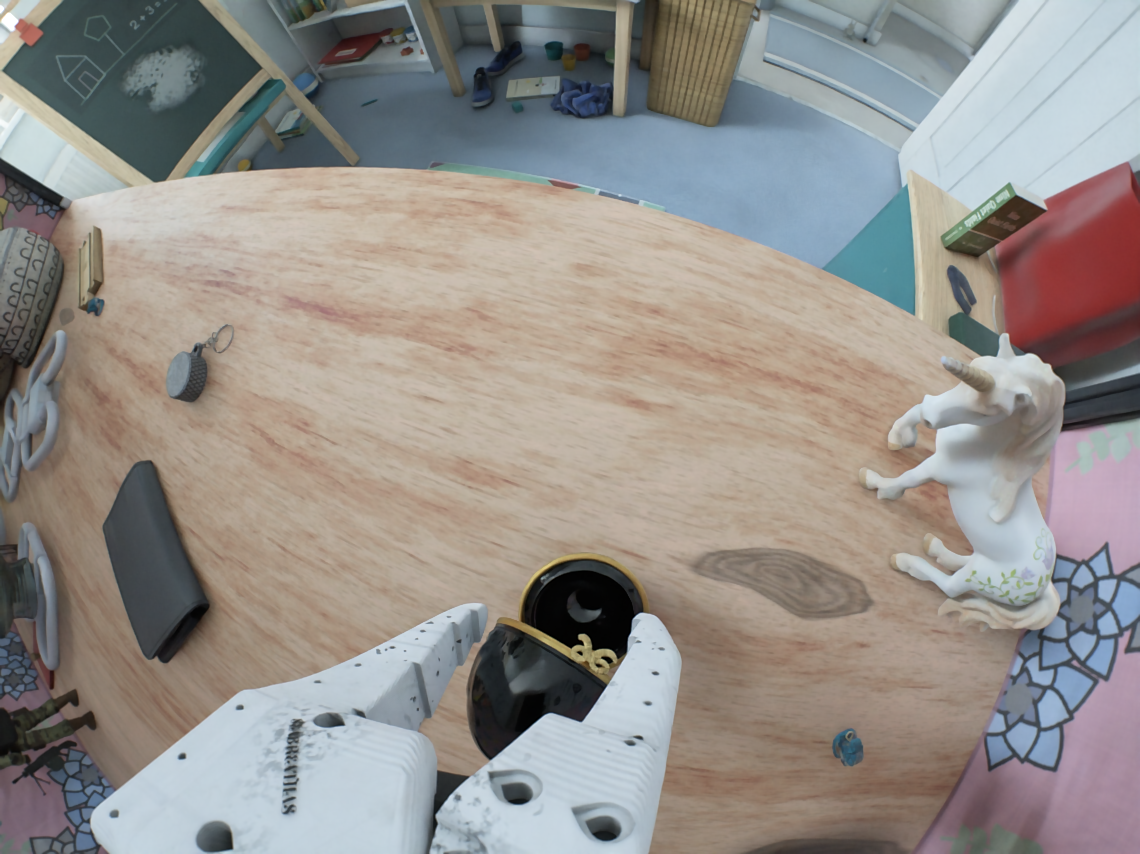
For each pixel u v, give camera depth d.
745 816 0.122
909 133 1.022
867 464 0.145
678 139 1.027
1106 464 0.092
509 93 1.079
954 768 0.111
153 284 0.189
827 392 0.151
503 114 1.080
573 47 1.124
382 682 0.058
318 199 0.184
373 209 0.178
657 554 0.146
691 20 0.675
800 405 0.151
